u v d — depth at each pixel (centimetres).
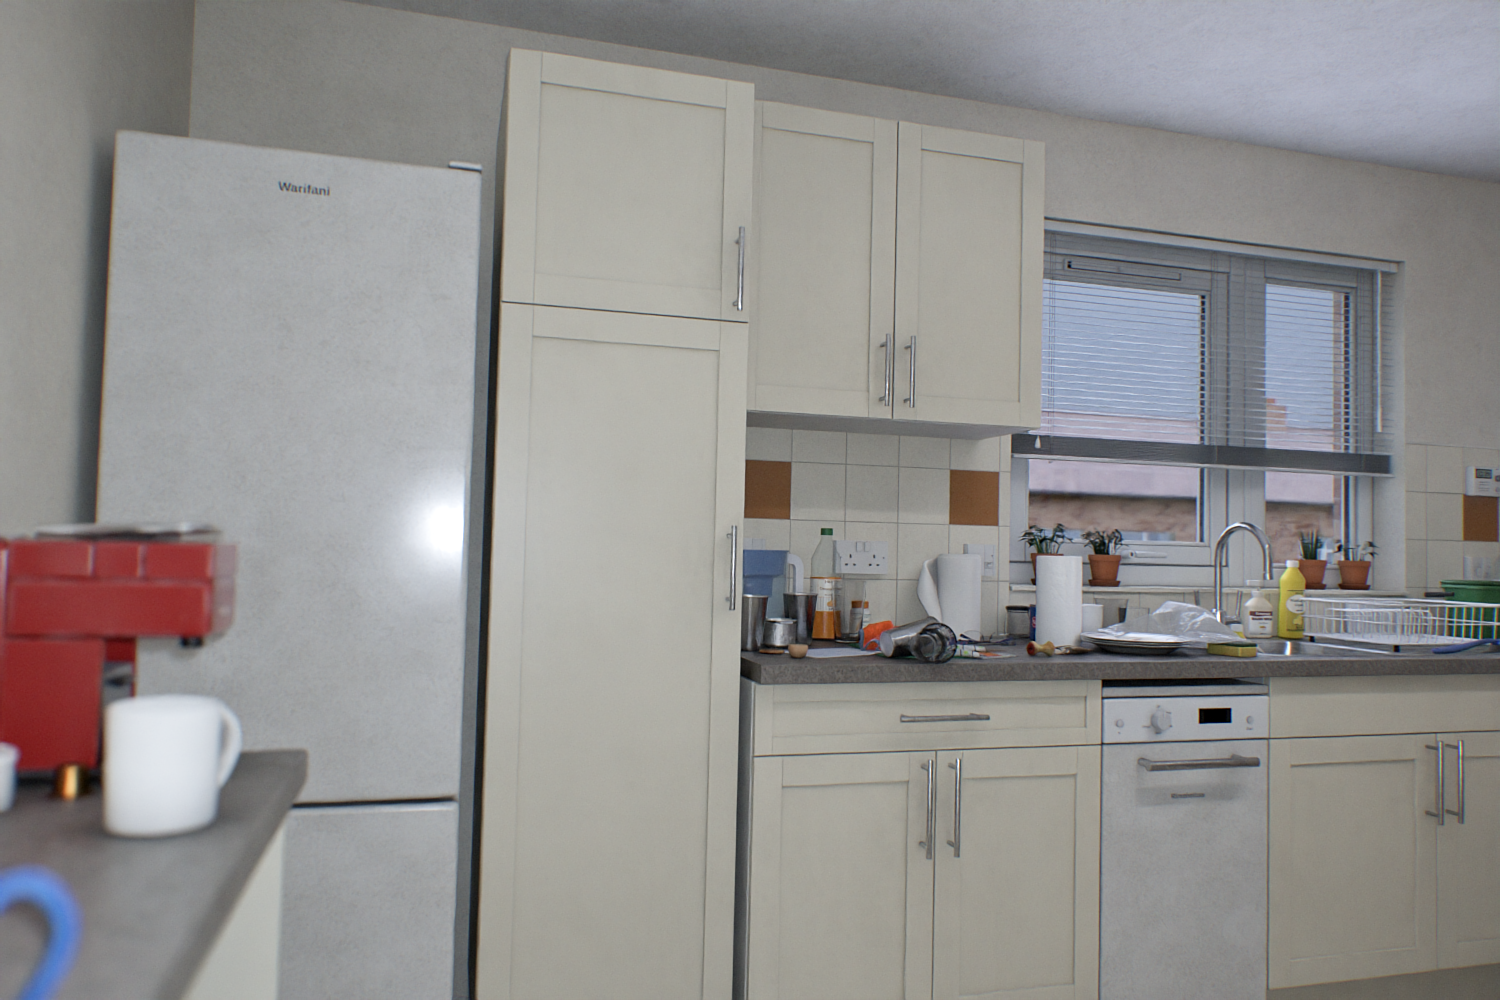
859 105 285.3
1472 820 263.2
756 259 241.6
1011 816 227.1
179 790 82.3
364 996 182.3
